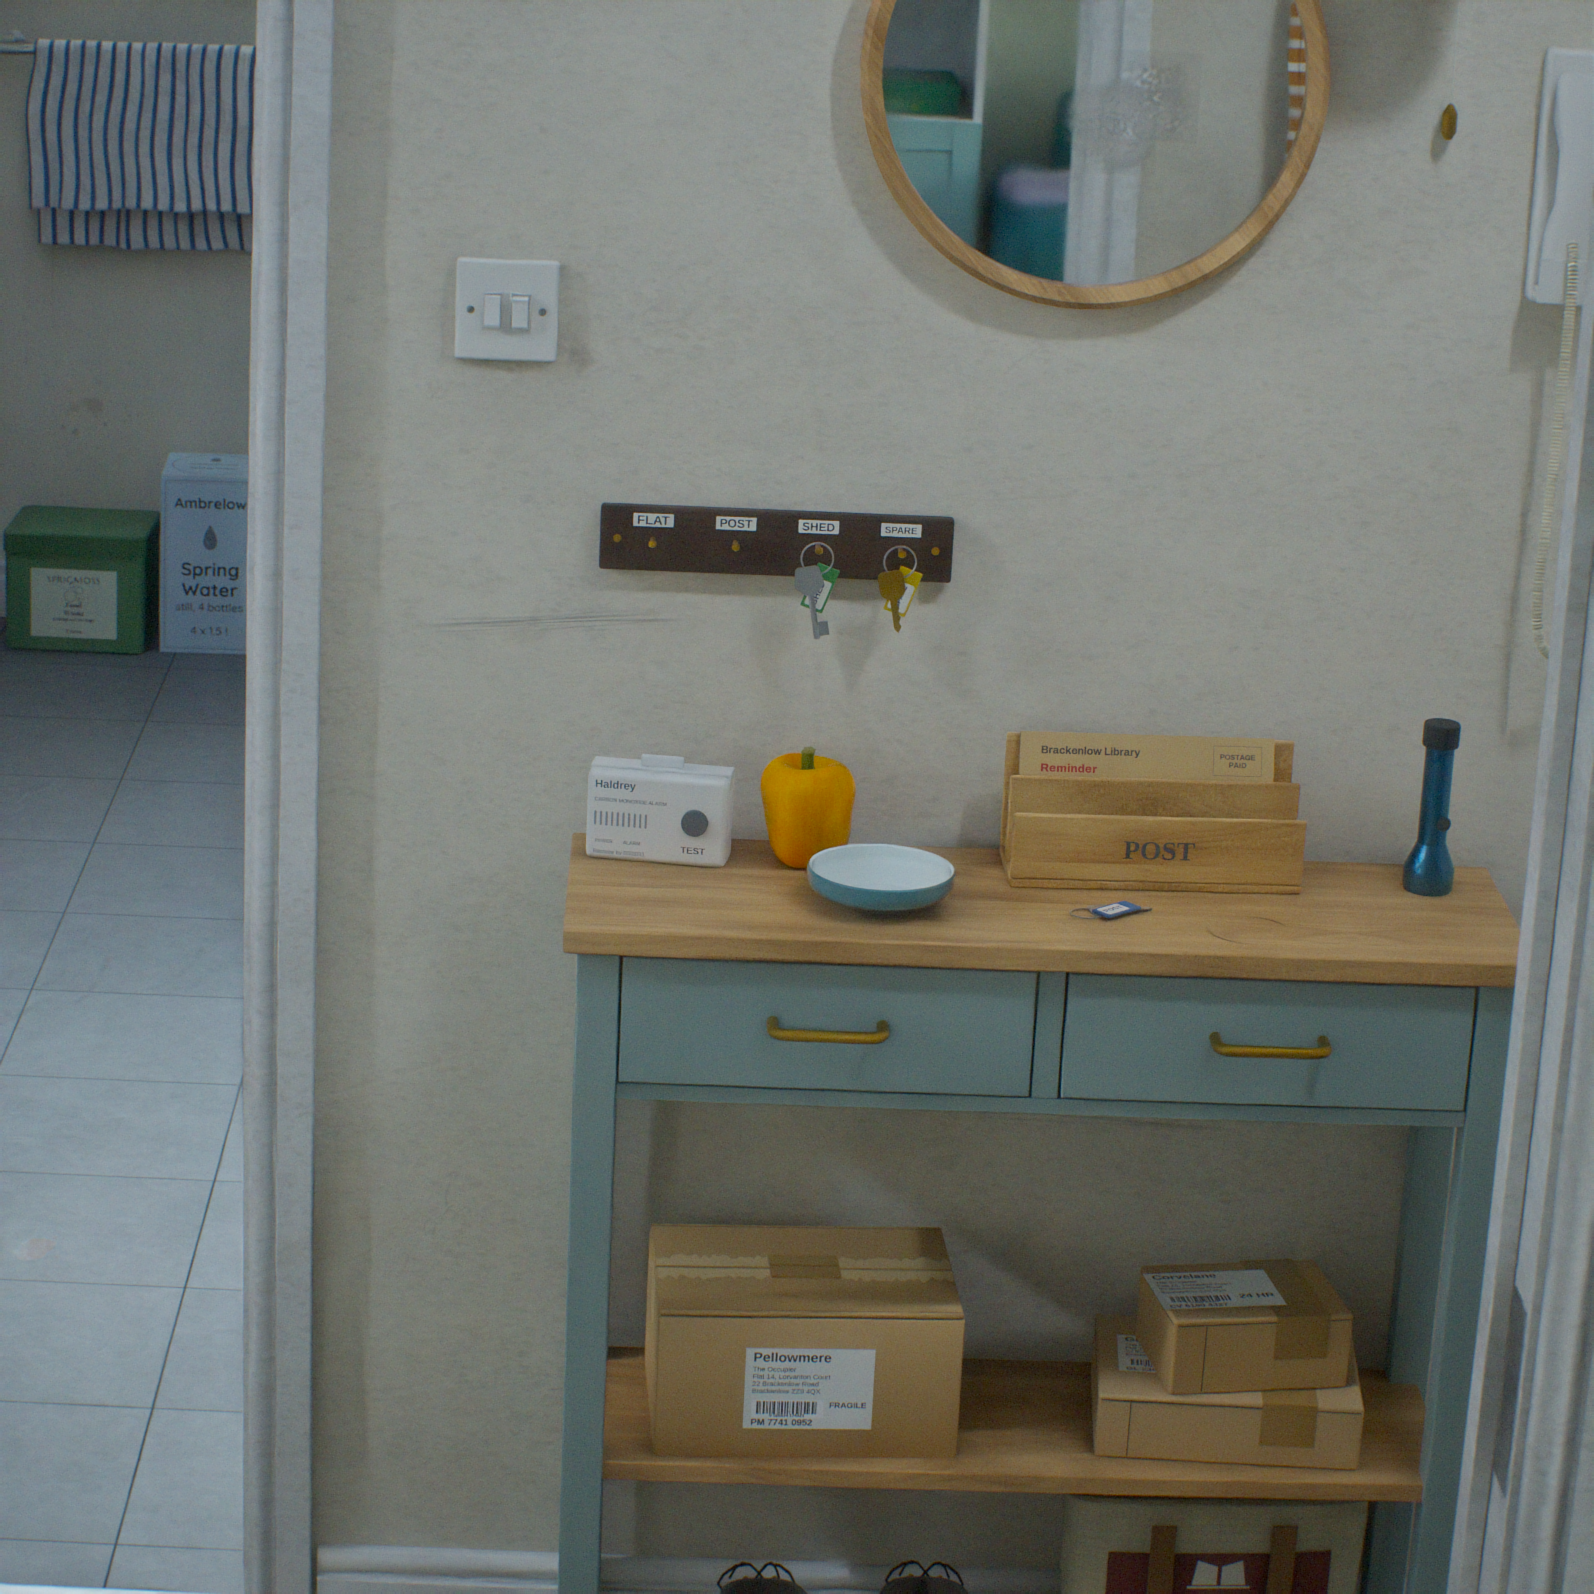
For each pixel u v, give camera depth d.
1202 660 3.692
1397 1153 3.834
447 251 3.568
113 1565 4.052
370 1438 3.890
